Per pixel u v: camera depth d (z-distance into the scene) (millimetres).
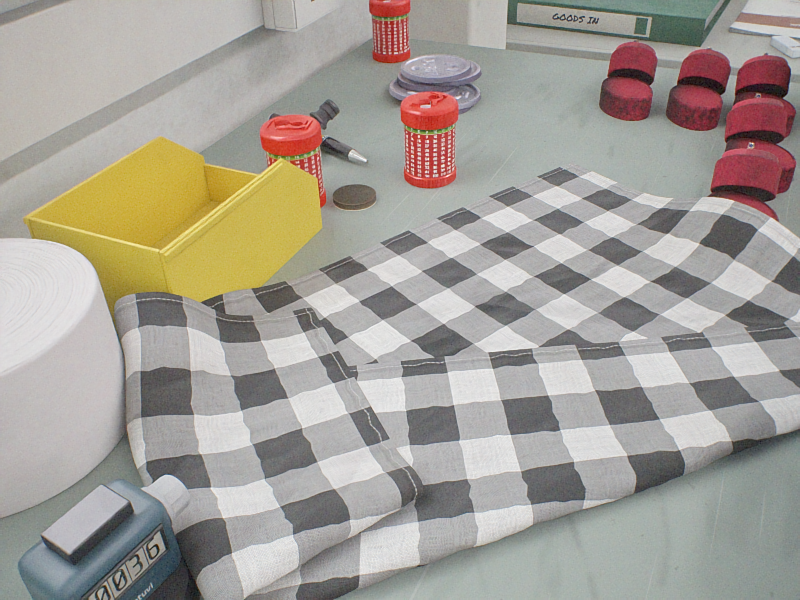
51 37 528
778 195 607
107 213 523
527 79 826
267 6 730
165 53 631
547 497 361
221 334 462
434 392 435
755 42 1134
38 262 412
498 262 541
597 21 1175
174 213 586
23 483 371
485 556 351
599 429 407
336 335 481
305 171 587
